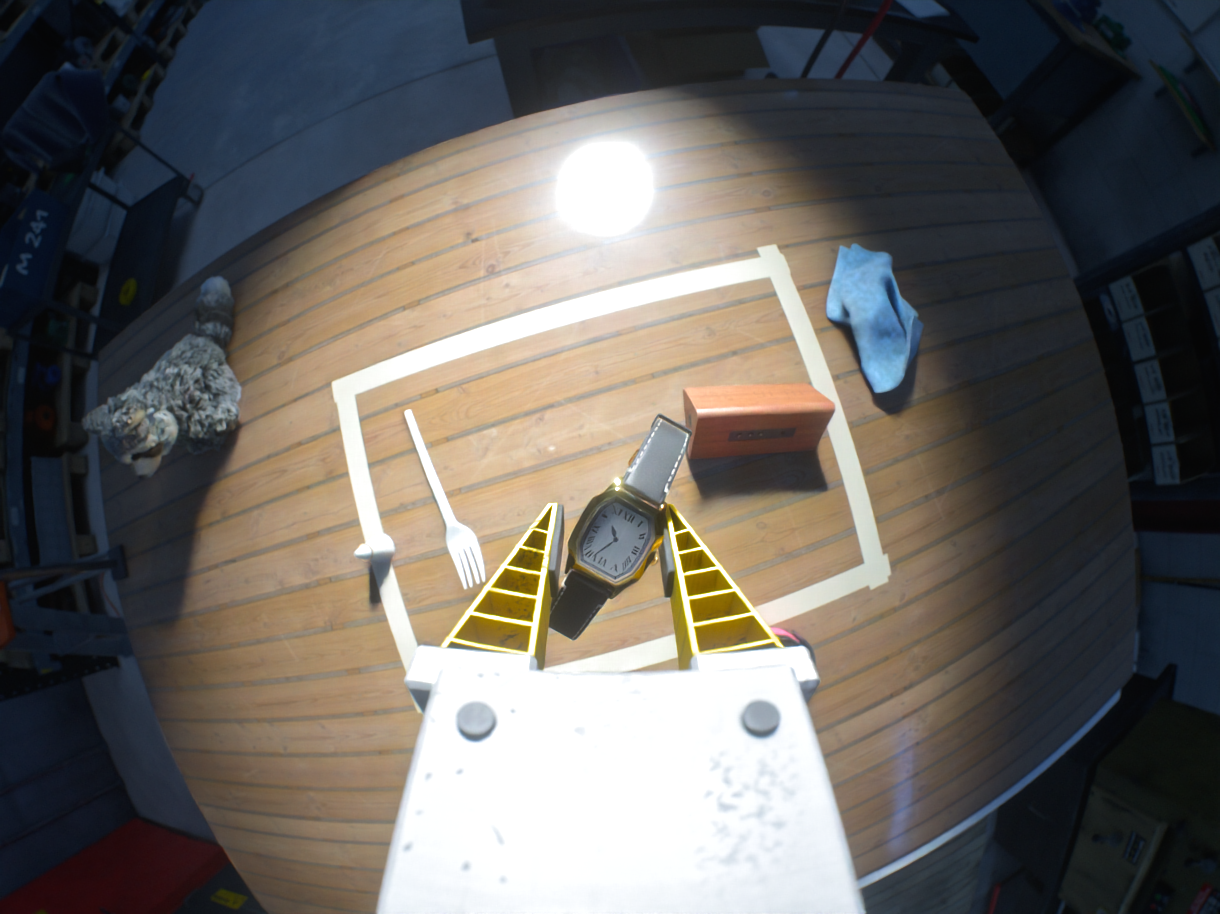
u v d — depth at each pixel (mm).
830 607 482
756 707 60
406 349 513
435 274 520
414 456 502
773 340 508
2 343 797
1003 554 481
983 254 517
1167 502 1011
